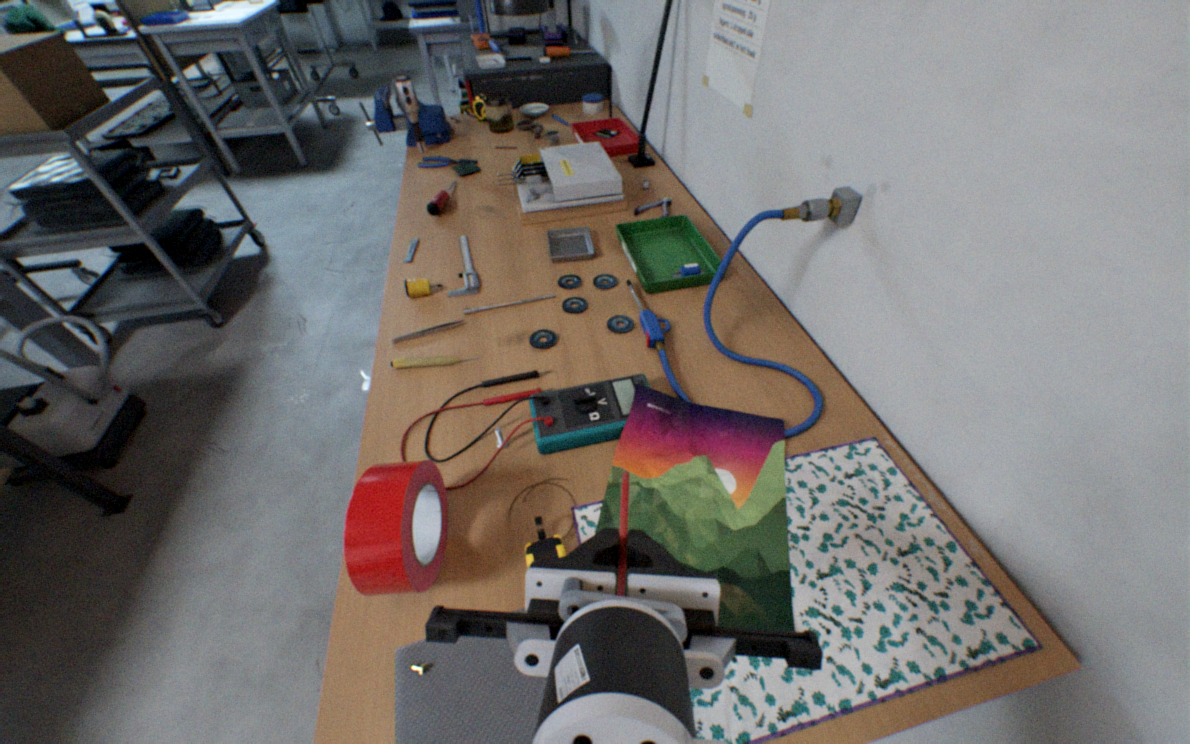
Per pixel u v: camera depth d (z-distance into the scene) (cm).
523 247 93.6
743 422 60.0
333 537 145.7
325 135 399.5
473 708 40.3
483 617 20.6
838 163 62.4
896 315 57.5
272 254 264.8
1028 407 44.0
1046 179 39.1
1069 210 37.9
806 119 67.1
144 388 192.7
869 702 40.0
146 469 164.8
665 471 56.5
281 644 124.9
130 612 131.4
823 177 65.8
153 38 283.1
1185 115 30.6
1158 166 32.3
